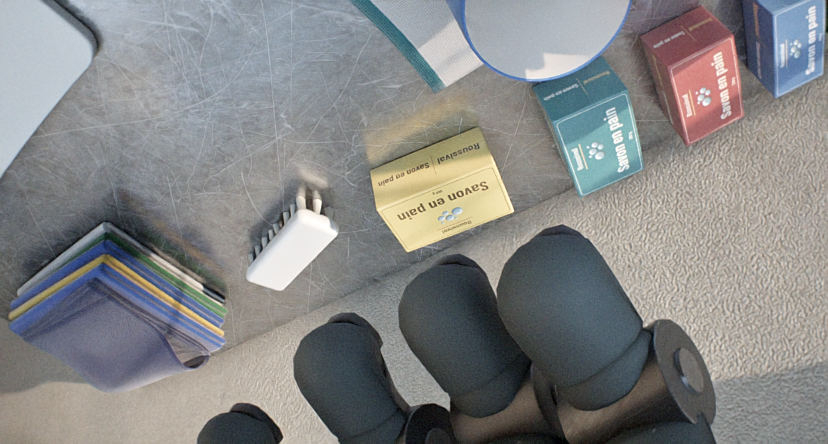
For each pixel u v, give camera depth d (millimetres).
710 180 431
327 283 558
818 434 280
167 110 371
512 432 81
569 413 69
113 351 486
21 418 851
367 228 504
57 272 439
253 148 413
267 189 448
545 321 65
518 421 80
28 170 382
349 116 406
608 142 403
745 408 323
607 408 65
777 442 296
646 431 60
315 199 465
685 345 69
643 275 423
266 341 607
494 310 82
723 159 433
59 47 300
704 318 376
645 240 438
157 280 471
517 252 71
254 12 328
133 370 495
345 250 522
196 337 501
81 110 354
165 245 478
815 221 357
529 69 268
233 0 319
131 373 497
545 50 276
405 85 392
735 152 430
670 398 59
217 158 414
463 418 87
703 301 384
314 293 568
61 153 378
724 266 387
